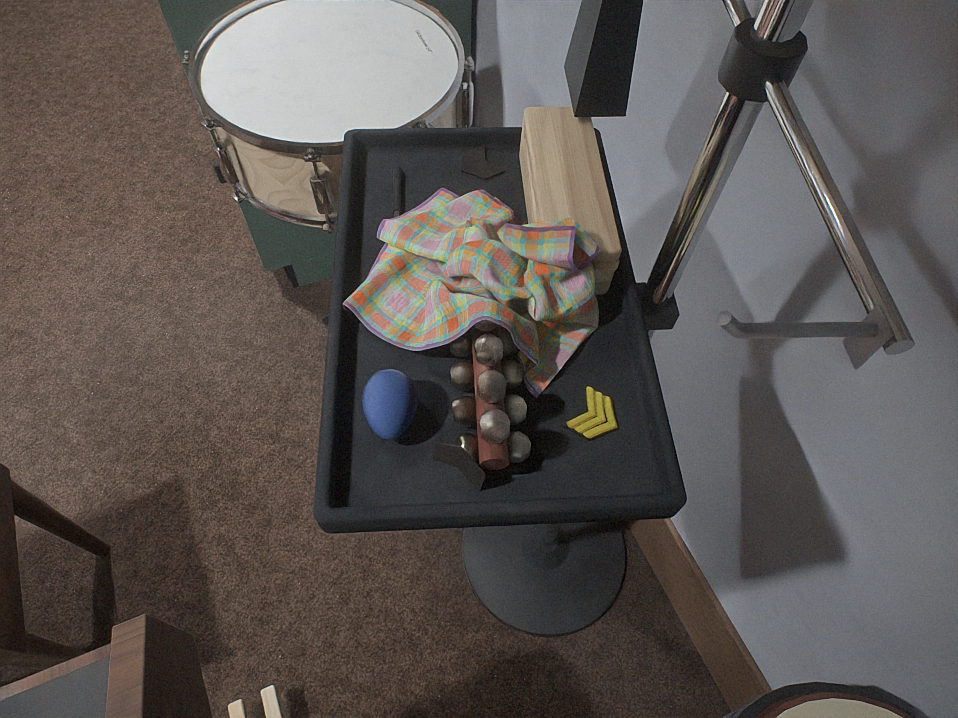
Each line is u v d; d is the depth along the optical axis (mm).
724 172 449
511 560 1279
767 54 366
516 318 499
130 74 2105
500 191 643
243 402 1480
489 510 450
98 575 1267
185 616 1232
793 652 936
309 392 1500
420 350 518
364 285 549
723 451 936
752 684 1064
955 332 542
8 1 2304
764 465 854
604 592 1265
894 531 678
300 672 1188
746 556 971
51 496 1349
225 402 1479
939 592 648
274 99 831
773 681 1017
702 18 696
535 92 1127
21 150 1899
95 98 2035
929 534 636
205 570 1279
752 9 630
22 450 1401
